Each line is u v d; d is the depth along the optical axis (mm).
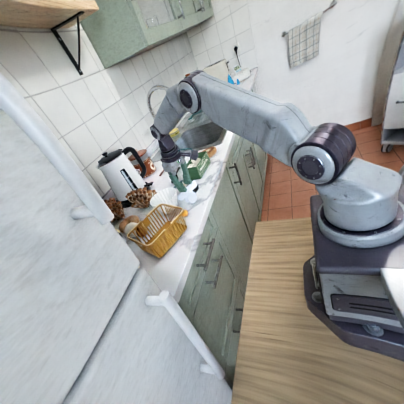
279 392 485
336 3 2062
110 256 409
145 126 1603
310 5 2133
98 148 1219
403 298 338
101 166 1032
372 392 455
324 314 512
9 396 288
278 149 433
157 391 479
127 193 1029
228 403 768
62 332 326
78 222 363
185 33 2404
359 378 468
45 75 1036
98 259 387
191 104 514
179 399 541
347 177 378
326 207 422
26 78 973
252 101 432
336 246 424
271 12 2199
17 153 305
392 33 2145
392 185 367
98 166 1058
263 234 812
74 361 338
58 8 926
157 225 904
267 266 708
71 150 1081
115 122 1353
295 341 536
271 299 627
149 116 1660
